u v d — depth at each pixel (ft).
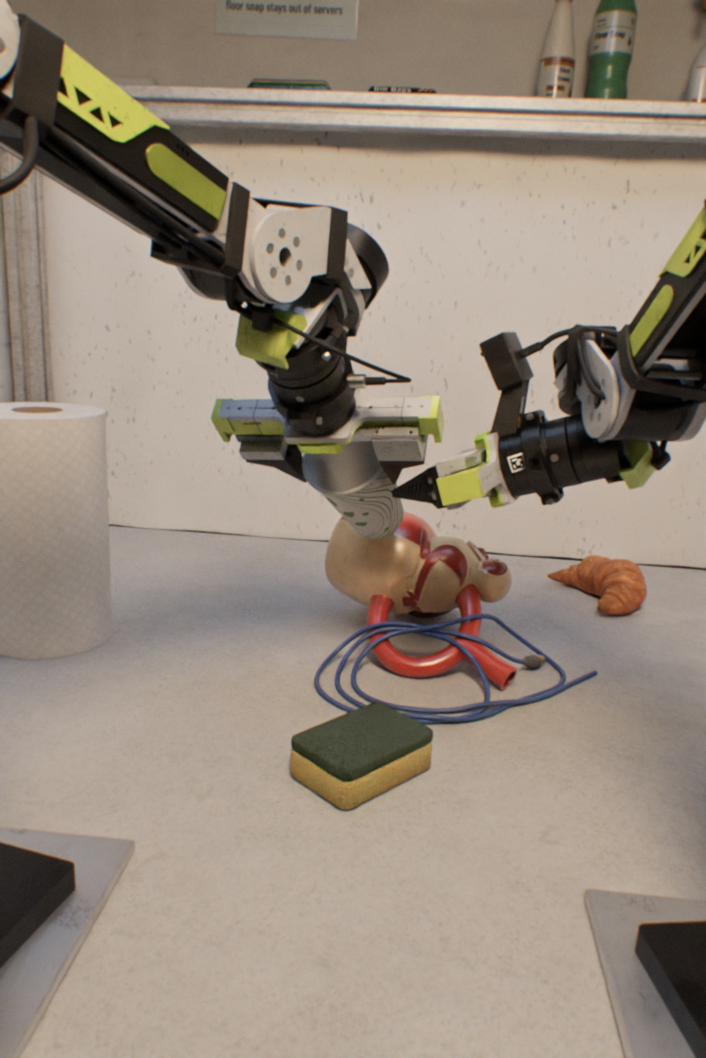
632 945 1.465
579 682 2.584
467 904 1.586
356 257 1.830
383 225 3.617
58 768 1.969
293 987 1.372
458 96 3.308
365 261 1.888
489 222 3.561
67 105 1.234
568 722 2.324
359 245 1.885
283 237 1.643
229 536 3.997
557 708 2.404
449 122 3.336
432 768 2.053
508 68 5.586
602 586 3.262
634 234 3.528
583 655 2.794
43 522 2.442
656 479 3.788
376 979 1.397
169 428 3.930
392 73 5.656
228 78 5.754
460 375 3.736
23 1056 1.223
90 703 2.291
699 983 1.324
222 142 3.584
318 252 1.730
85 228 3.733
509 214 3.552
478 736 2.221
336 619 3.003
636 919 1.529
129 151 1.338
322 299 1.830
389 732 2.006
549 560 3.874
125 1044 1.251
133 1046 1.248
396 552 2.664
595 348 1.942
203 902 1.555
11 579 2.478
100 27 5.739
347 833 1.782
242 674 2.519
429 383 3.755
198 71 5.758
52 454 2.402
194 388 3.883
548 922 1.549
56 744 2.074
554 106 3.284
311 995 1.358
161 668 2.531
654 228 3.506
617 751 2.180
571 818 1.877
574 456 2.097
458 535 3.949
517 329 3.676
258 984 1.374
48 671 2.472
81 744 2.080
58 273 3.792
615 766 2.106
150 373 3.864
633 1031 1.287
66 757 2.018
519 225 3.562
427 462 3.847
